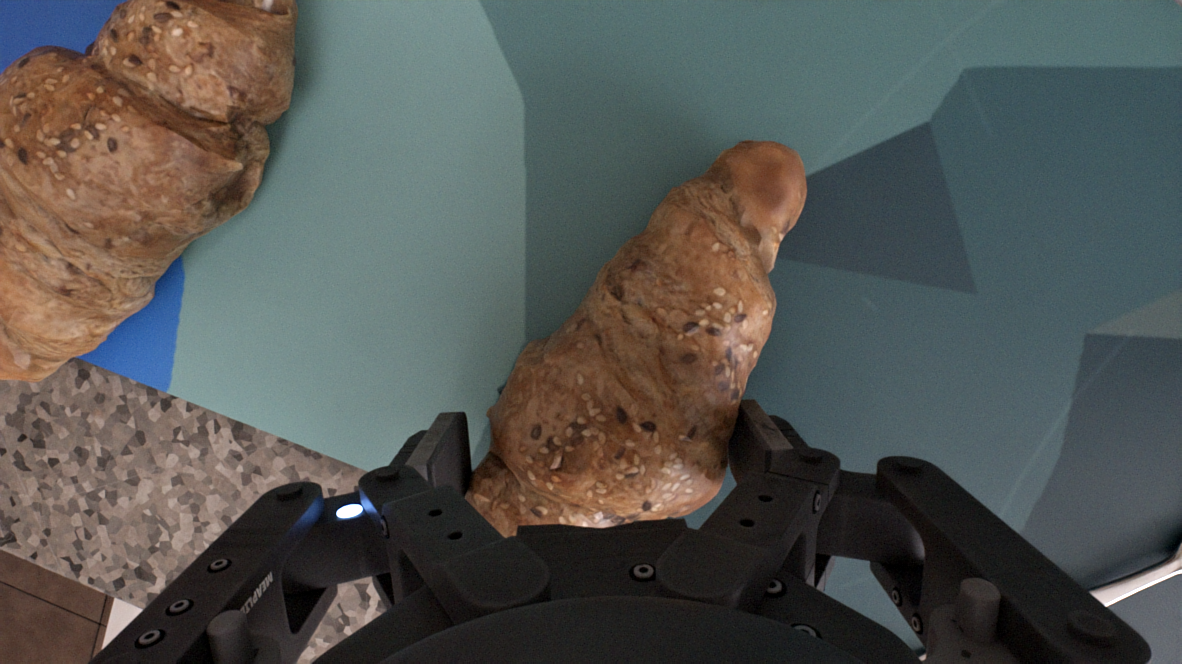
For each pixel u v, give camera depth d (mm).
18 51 200
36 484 220
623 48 181
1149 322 174
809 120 177
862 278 180
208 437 211
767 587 89
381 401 199
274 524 112
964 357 180
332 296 198
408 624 86
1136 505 179
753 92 178
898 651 78
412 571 109
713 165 163
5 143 152
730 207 155
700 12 178
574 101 184
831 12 174
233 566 100
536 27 183
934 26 172
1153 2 165
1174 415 175
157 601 92
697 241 150
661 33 179
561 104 184
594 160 185
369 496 122
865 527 124
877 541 124
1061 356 177
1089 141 170
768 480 111
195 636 84
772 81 177
